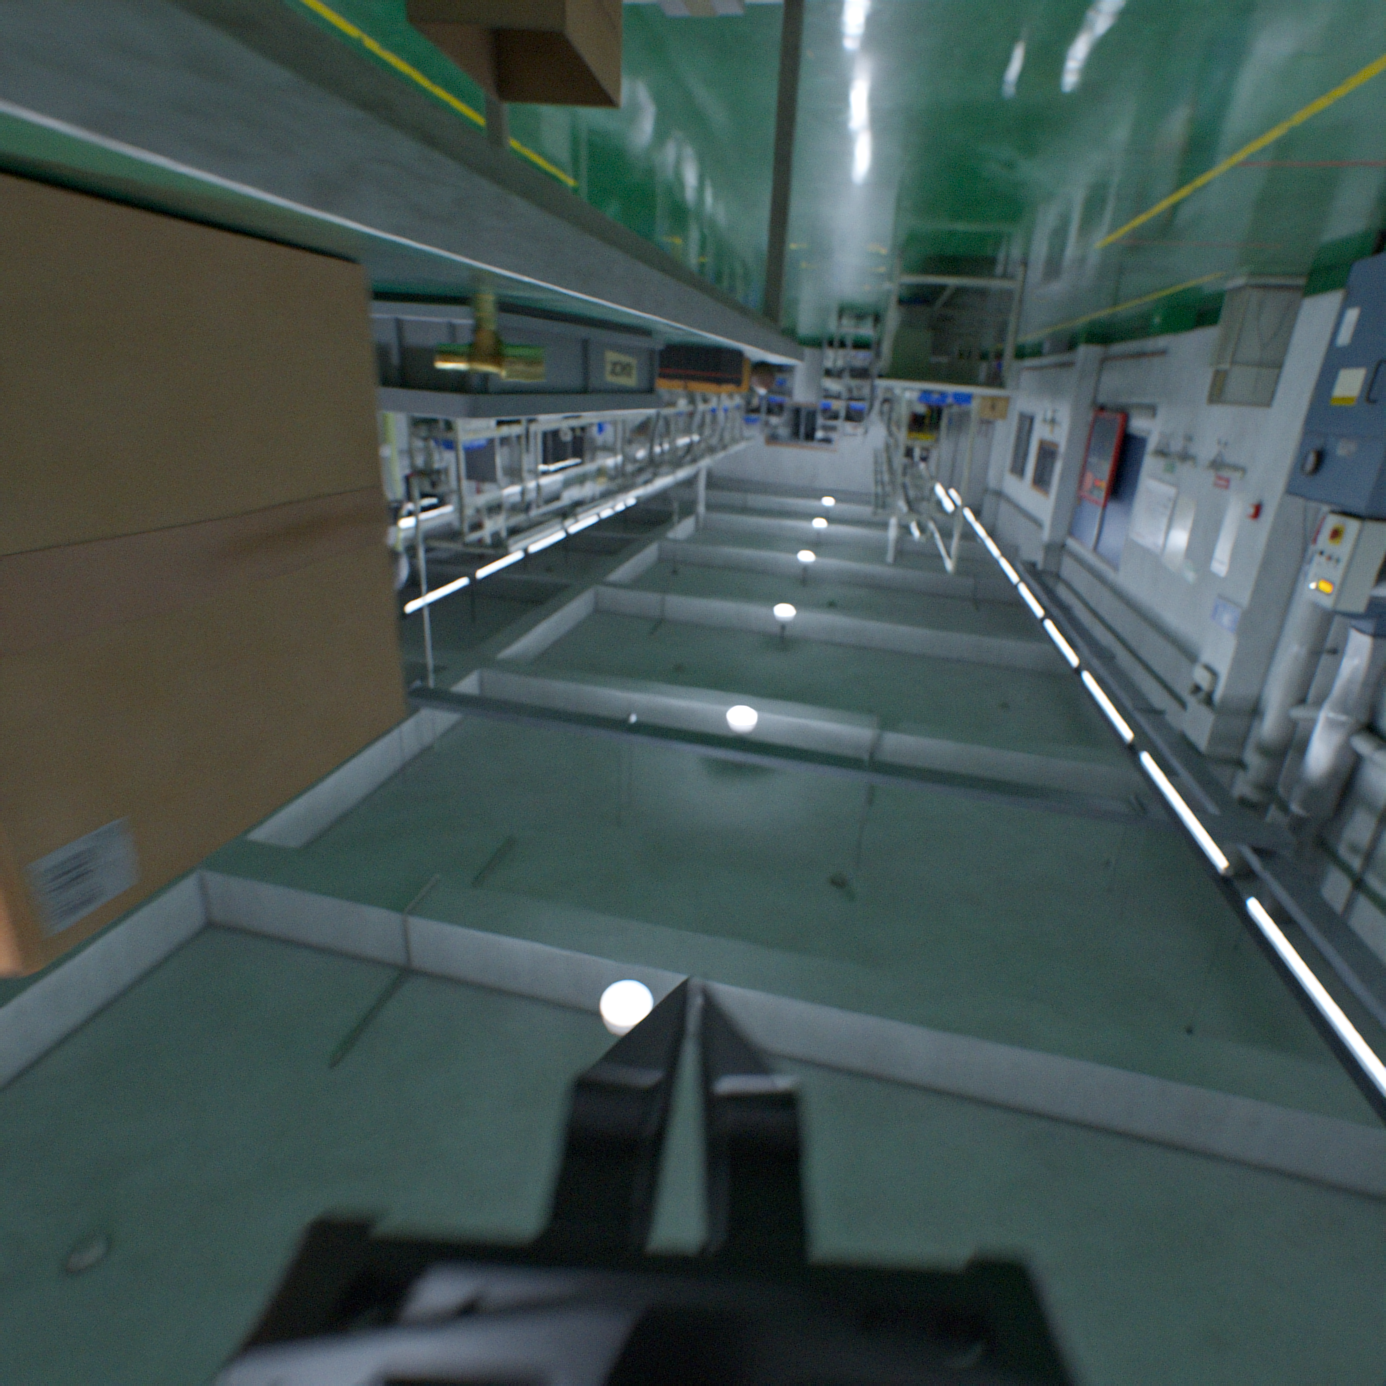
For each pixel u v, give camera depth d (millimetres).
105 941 3414
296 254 299
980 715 7329
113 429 235
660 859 4799
